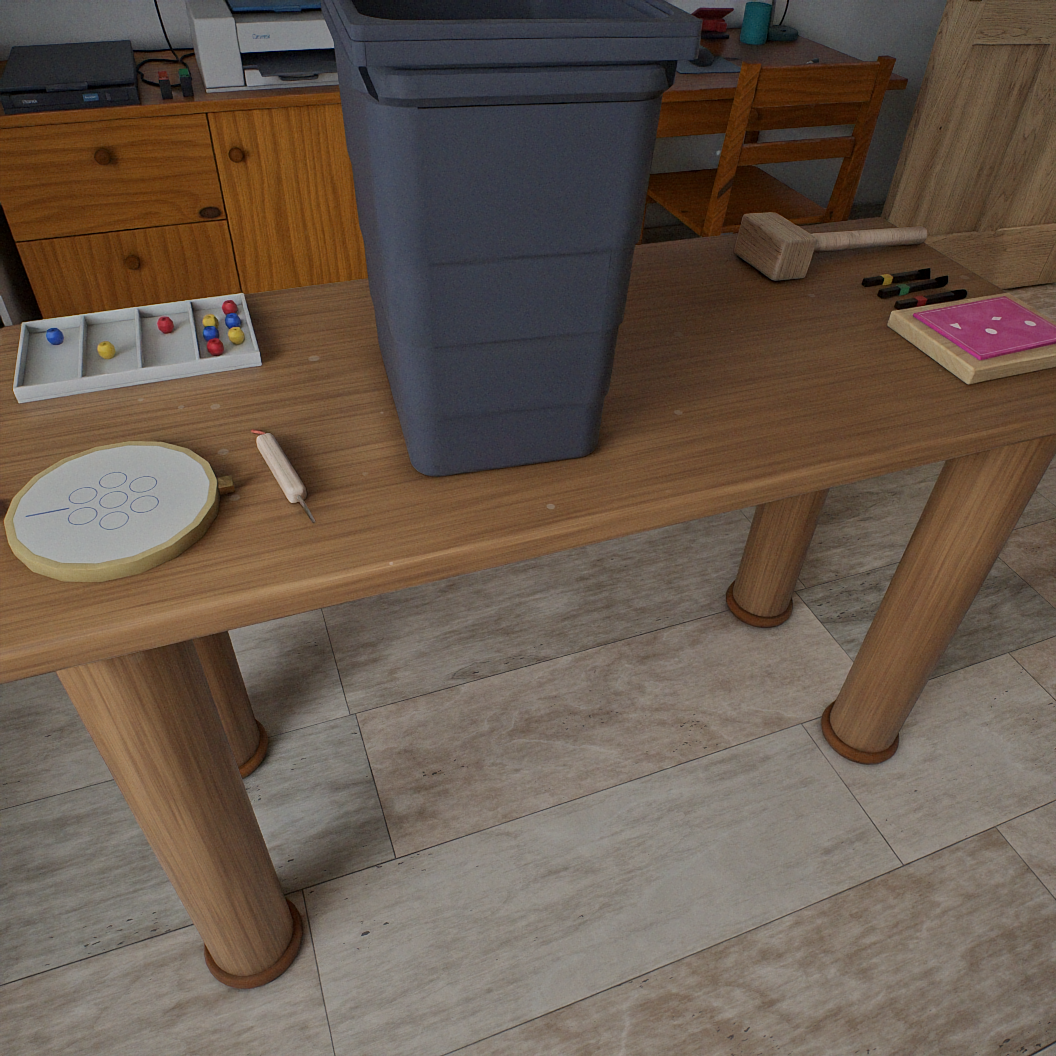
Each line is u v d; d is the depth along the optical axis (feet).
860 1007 3.969
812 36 9.256
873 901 4.363
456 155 1.943
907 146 8.290
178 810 2.897
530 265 2.195
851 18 9.282
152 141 6.139
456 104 1.863
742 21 8.862
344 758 4.867
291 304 3.448
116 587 2.233
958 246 9.300
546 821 4.629
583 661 5.484
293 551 2.366
